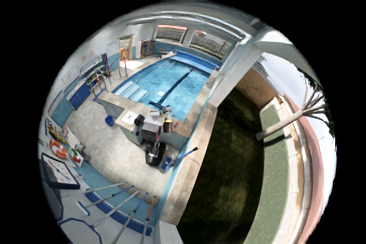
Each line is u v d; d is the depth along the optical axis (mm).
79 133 1688
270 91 3779
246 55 632
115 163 1979
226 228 2240
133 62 3377
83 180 797
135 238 538
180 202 1078
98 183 1184
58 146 476
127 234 531
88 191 571
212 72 3241
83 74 1109
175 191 1106
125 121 1547
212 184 2584
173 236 652
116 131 2207
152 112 1057
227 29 959
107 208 645
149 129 1050
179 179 1167
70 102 1126
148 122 1093
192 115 2026
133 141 2264
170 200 1053
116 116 2156
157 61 2562
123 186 1888
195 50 3647
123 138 2226
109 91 1599
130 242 438
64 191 239
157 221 1002
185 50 3787
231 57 1995
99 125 2052
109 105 1707
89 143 1802
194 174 1242
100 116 2123
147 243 549
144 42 2790
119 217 663
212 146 2962
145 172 2172
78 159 949
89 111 1987
